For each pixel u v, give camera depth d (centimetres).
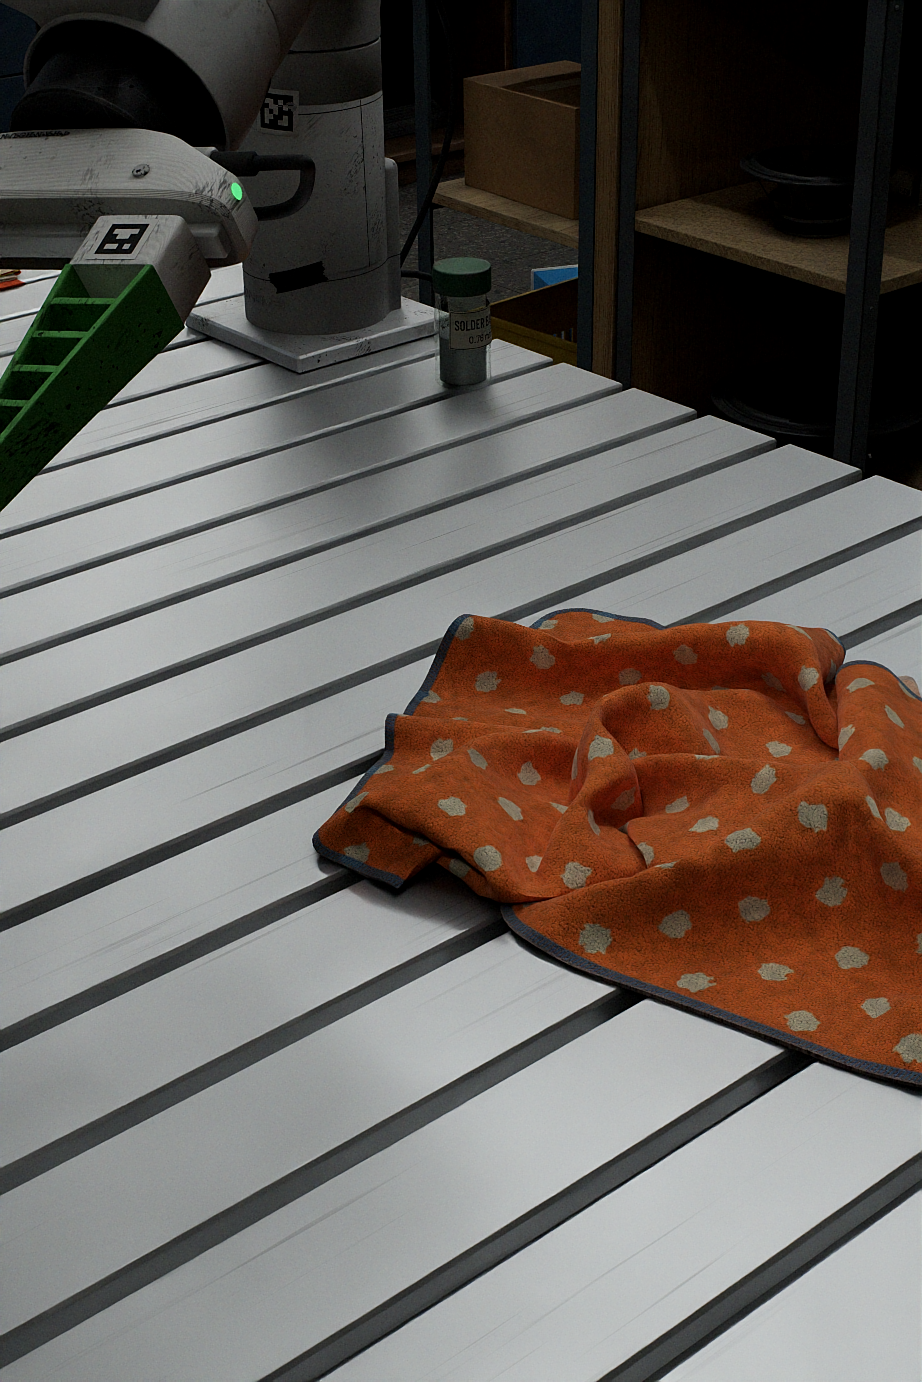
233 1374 56.8
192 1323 58.5
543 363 128.6
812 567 102.2
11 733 88.9
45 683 92.1
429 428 118.8
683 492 110.2
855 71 307.1
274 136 124.3
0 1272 60.3
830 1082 67.4
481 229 458.1
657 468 113.2
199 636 96.0
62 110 66.7
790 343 320.1
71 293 62.9
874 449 287.6
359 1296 59.3
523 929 74.4
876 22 242.1
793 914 73.6
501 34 492.1
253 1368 57.0
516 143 306.6
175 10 67.4
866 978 71.7
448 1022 70.4
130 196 63.8
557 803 81.7
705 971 72.4
